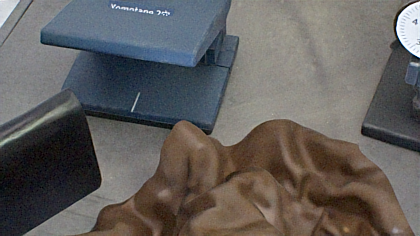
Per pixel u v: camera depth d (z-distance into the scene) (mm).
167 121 620
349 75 662
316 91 652
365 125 611
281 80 661
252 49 686
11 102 653
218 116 637
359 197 548
